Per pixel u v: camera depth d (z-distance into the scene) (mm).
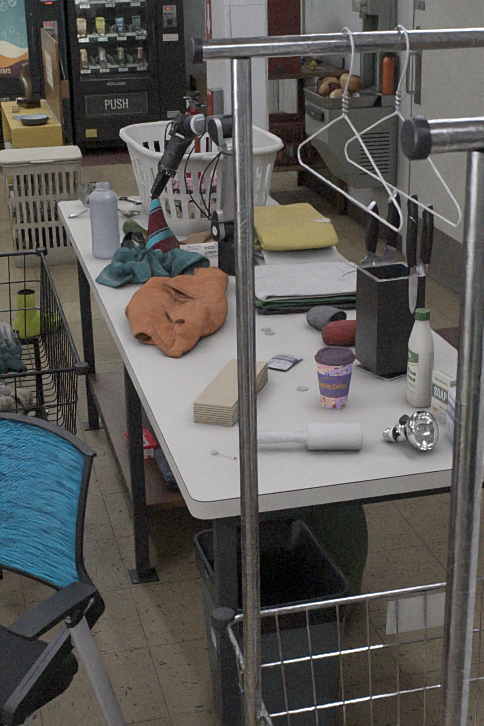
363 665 3059
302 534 2838
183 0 10013
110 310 3091
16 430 2421
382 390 2546
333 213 7551
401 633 3191
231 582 2218
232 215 3327
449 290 6006
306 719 2650
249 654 1698
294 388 2567
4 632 2371
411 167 6358
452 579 980
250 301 1508
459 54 5611
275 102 9108
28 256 6536
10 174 6339
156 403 2505
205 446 2300
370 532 3709
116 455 3766
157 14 9183
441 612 2114
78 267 4272
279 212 3512
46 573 2382
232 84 1413
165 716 2881
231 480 2162
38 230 6578
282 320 2989
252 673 1710
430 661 3069
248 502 1609
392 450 2266
